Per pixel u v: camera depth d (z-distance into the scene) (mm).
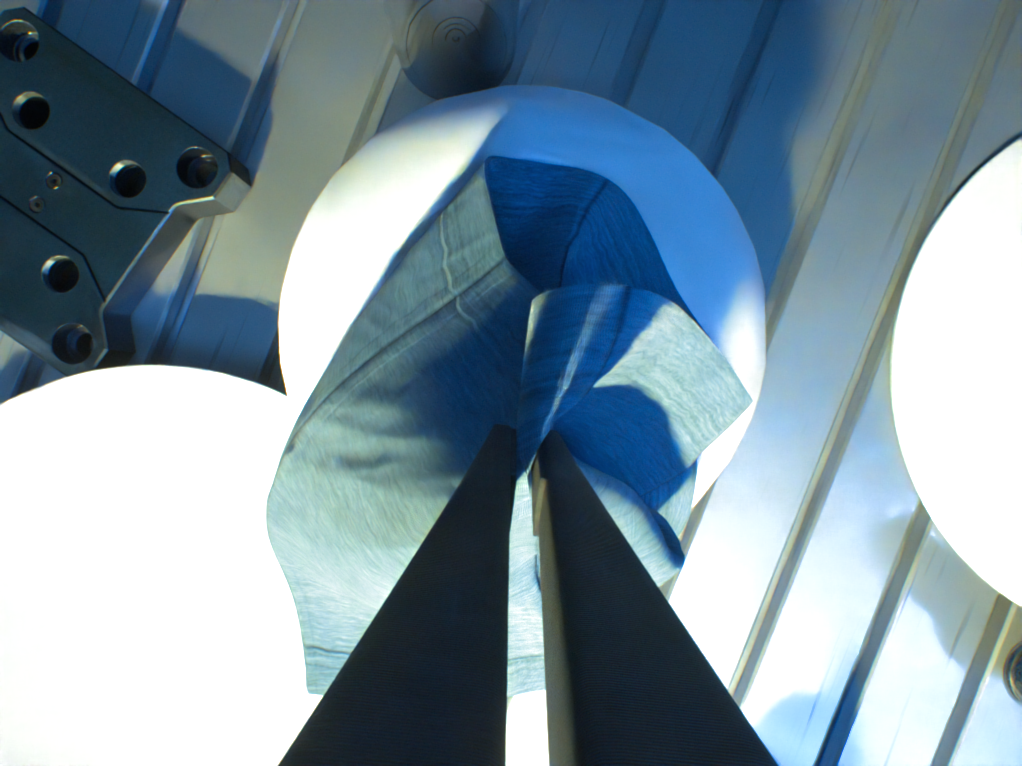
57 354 299
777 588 337
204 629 315
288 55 322
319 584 293
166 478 309
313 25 322
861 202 326
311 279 277
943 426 318
